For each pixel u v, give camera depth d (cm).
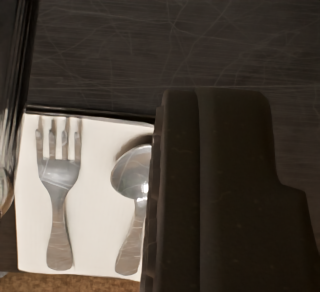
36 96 35.8
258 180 6.2
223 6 30.2
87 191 43.0
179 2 30.1
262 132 6.7
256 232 5.8
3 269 54.5
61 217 43.7
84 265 52.6
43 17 31.0
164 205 6.0
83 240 49.0
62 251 49.6
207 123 6.6
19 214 46.0
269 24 31.1
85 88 35.2
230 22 31.1
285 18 30.8
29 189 43.2
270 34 31.7
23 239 49.1
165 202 6.0
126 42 32.3
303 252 5.7
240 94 7.1
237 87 34.9
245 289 5.4
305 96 35.5
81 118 36.4
